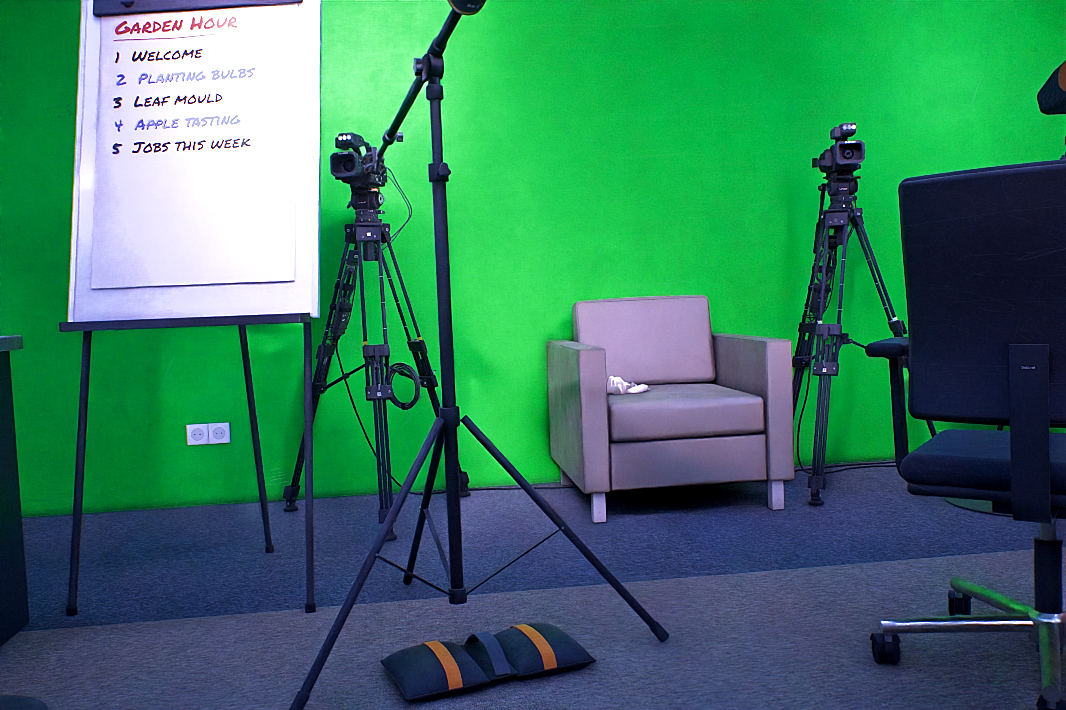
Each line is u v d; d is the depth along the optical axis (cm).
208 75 261.6
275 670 204.7
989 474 170.9
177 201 257.5
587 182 395.5
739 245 406.0
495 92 388.2
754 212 406.1
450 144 386.9
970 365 167.8
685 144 400.3
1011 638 206.2
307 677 182.5
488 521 334.9
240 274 253.2
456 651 196.2
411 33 382.3
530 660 194.0
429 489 234.0
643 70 396.1
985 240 160.4
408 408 355.5
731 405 327.0
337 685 195.3
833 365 346.8
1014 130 420.3
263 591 262.4
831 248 372.7
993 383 164.9
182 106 261.0
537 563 279.3
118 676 204.9
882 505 335.3
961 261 164.4
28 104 364.2
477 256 391.0
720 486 379.1
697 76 399.4
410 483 203.4
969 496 174.1
